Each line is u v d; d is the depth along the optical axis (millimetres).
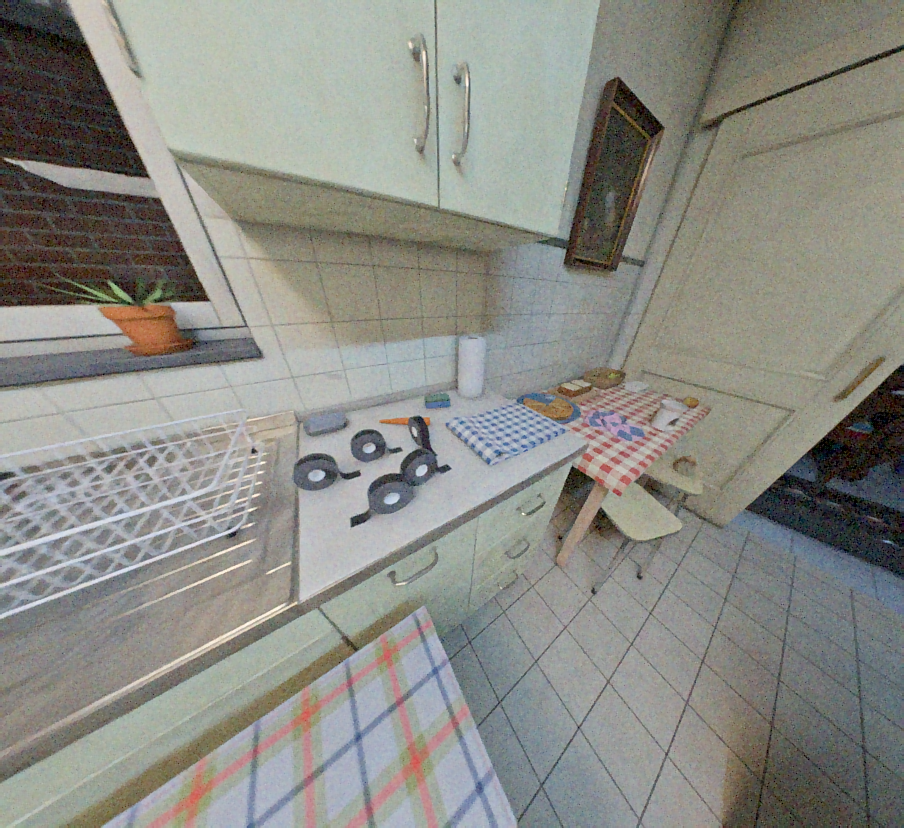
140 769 306
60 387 426
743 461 1225
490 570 767
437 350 877
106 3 174
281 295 555
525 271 937
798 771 636
